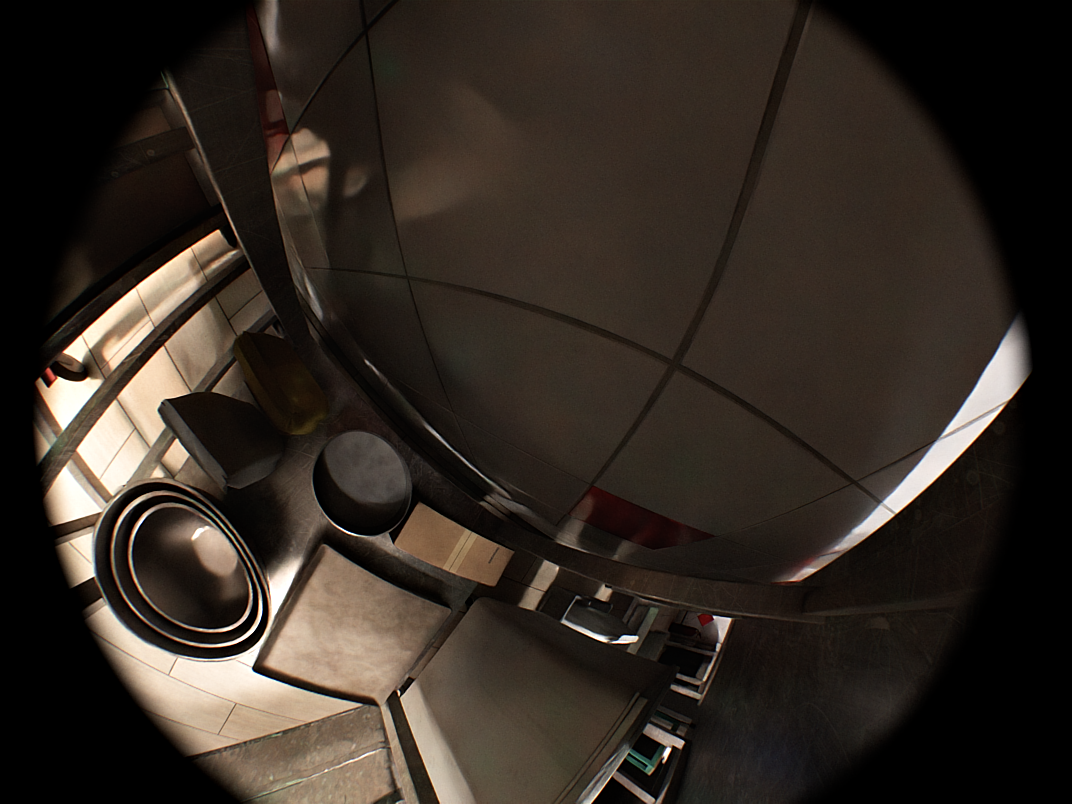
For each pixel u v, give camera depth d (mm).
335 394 337
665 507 232
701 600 172
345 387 351
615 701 151
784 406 83
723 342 89
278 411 149
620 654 338
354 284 219
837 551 98
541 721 155
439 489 446
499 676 271
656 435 161
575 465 260
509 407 238
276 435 232
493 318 159
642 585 242
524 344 164
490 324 165
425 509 367
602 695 169
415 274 160
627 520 318
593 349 138
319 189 114
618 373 141
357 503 329
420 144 70
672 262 78
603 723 123
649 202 64
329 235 167
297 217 164
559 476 307
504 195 88
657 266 84
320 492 286
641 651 1422
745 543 202
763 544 181
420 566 383
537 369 176
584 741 103
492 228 106
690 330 97
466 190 91
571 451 241
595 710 148
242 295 270
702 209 54
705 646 1480
